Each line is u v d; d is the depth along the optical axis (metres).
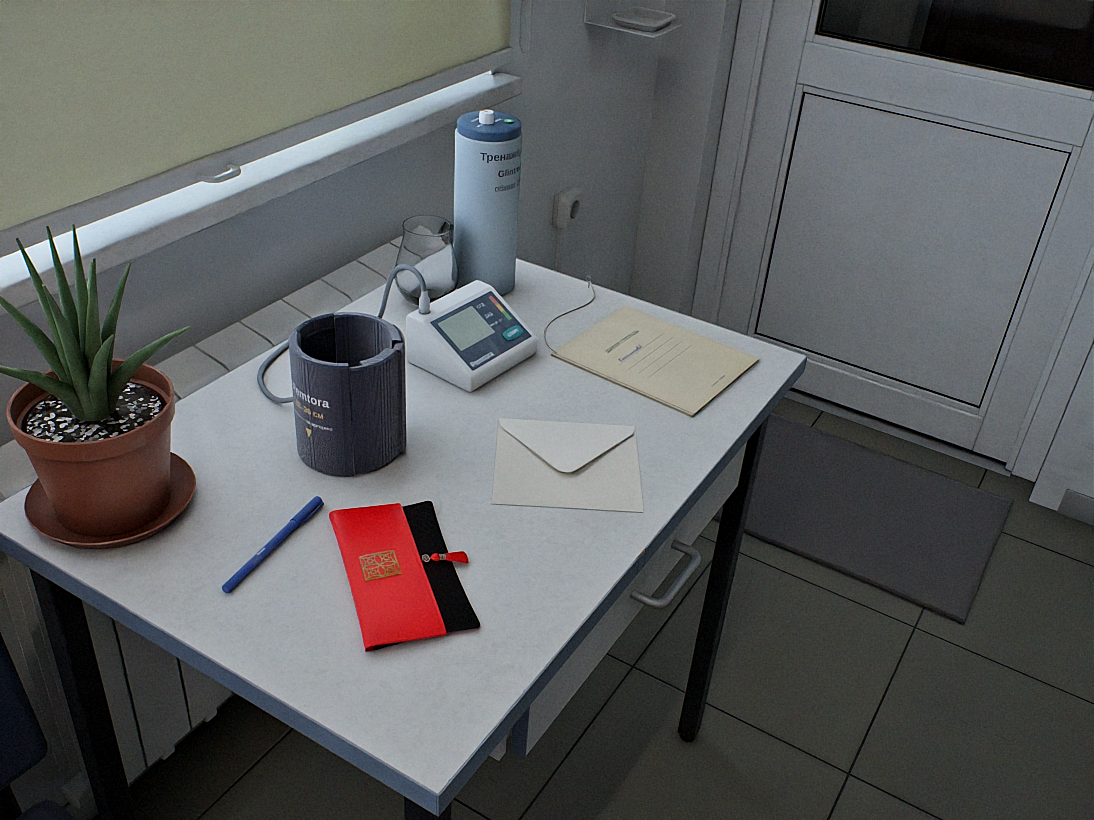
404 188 1.708
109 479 0.949
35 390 0.991
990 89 2.119
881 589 2.096
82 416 0.959
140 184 1.222
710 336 1.392
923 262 2.369
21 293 1.108
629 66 2.249
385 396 1.063
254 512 1.040
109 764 1.220
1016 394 2.378
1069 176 2.122
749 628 1.985
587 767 1.703
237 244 1.426
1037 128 2.107
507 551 1.017
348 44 1.452
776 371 1.329
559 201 2.153
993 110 2.134
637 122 2.379
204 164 1.293
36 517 1.000
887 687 1.887
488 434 1.175
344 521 1.019
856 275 2.467
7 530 0.995
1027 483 2.429
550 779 1.680
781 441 2.493
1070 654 1.986
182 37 1.211
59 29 1.078
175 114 1.240
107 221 1.237
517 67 1.873
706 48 2.289
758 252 2.554
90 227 1.221
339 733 0.829
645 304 1.454
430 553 0.996
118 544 0.978
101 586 0.943
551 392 1.254
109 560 0.971
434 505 1.067
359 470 1.093
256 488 1.071
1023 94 2.092
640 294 2.673
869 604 2.061
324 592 0.955
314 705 0.850
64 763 1.427
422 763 0.811
